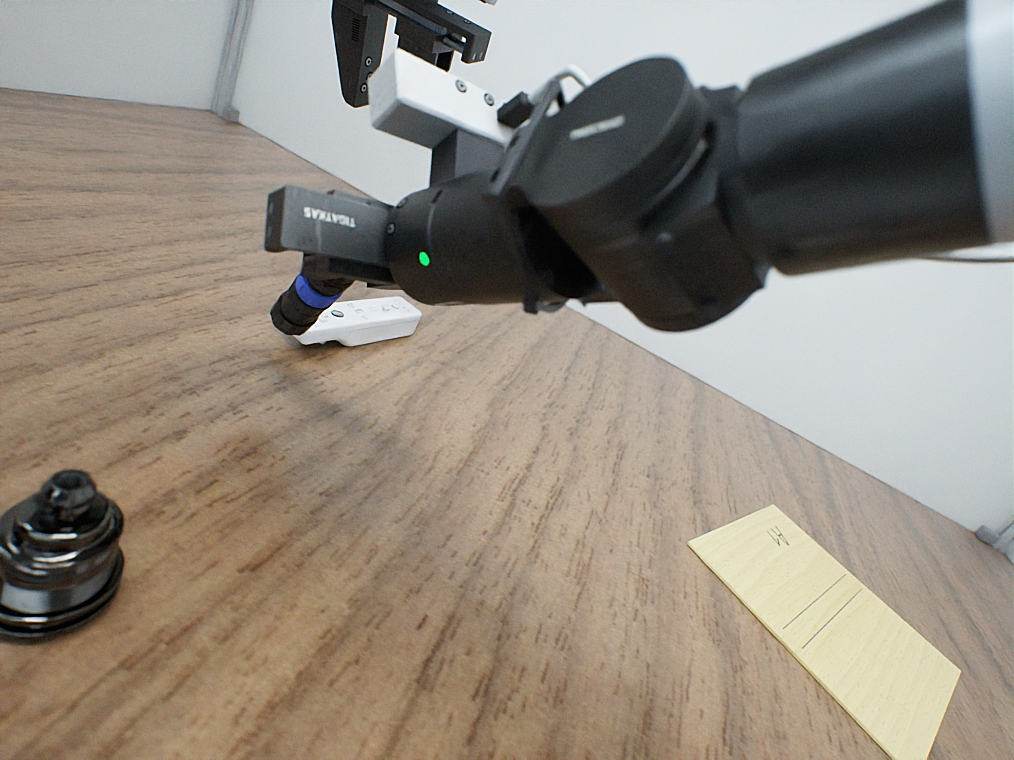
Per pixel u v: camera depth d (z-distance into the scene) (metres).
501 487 0.453
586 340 0.828
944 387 0.826
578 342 0.806
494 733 0.284
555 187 0.166
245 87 0.941
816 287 0.824
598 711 0.321
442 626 0.322
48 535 0.216
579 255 0.185
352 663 0.281
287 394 0.431
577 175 0.162
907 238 0.132
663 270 0.166
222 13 0.873
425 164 0.908
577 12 0.786
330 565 0.323
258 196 0.730
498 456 0.486
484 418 0.527
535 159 0.183
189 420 0.366
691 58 0.770
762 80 0.145
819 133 0.130
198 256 0.540
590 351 0.797
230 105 0.956
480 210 0.213
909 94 0.118
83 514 0.225
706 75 0.772
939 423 0.843
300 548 0.323
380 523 0.365
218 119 0.927
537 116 0.185
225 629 0.268
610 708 0.326
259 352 0.458
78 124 0.668
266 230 0.246
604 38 0.788
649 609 0.410
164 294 0.466
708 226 0.155
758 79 0.147
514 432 0.530
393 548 0.353
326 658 0.278
